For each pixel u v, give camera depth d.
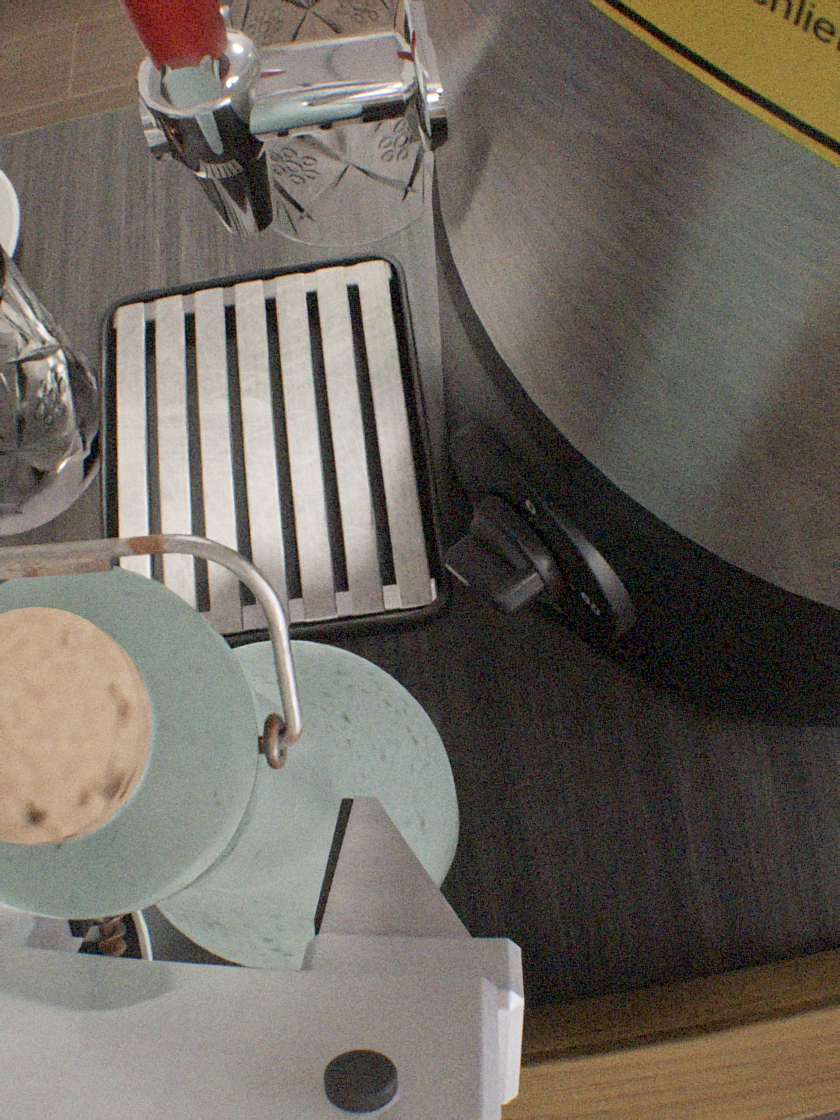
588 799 0.305
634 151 0.113
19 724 0.075
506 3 0.115
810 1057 0.200
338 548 0.331
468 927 0.296
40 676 0.077
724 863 0.296
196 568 0.332
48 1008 0.080
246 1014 0.081
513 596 0.251
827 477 0.144
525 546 0.250
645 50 0.098
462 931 0.110
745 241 0.111
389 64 0.168
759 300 0.118
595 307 0.152
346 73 0.169
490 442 0.244
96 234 0.384
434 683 0.320
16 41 1.440
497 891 0.299
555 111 0.122
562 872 0.299
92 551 0.085
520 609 0.325
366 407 0.346
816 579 0.180
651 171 0.114
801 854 0.295
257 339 0.339
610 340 0.156
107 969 0.086
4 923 0.105
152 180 0.390
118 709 0.077
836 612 0.192
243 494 0.339
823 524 0.158
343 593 0.309
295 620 0.308
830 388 0.124
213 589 0.312
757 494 0.162
